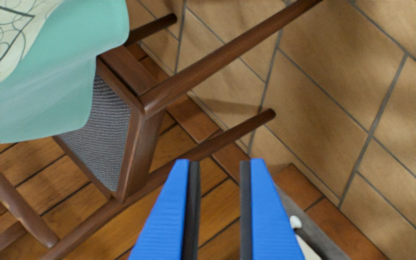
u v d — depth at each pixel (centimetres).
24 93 145.5
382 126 207.1
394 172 212.5
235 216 249.4
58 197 247.3
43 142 255.0
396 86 196.5
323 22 203.7
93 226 208.8
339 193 234.2
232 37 234.0
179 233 16.4
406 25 184.6
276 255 15.7
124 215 246.5
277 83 229.5
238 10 225.8
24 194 246.8
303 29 210.4
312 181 240.9
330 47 206.4
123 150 192.9
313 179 240.0
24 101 150.2
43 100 154.4
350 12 195.2
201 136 260.4
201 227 246.9
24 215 212.8
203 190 252.4
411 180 209.3
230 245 245.1
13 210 213.7
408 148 204.2
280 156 246.4
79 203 247.0
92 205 247.1
